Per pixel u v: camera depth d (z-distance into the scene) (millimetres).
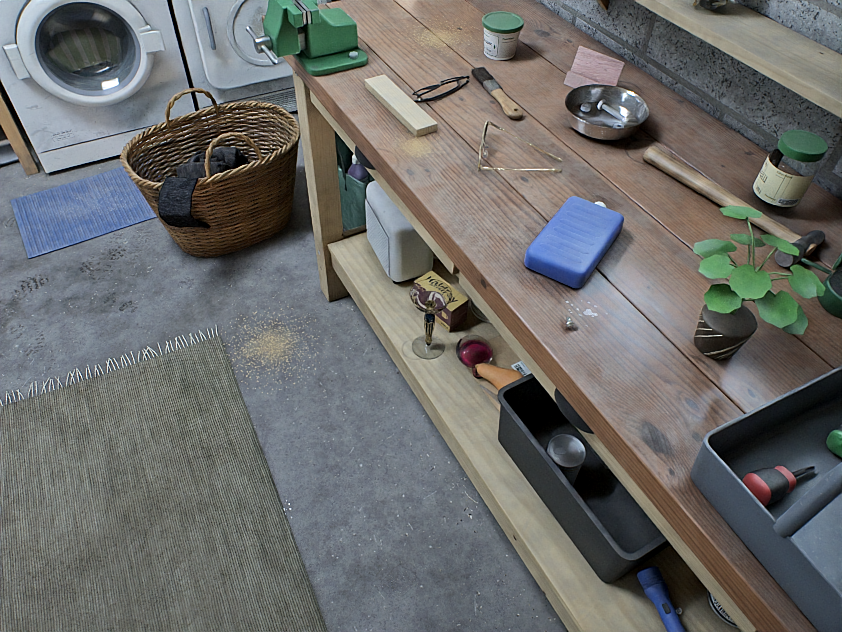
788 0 1037
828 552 663
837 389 777
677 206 1045
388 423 1785
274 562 1517
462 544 1563
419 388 1616
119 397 1814
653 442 751
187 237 2105
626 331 864
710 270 747
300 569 1507
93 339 1957
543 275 931
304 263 2200
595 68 1262
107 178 2474
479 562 1535
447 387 1570
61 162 2468
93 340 1955
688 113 1236
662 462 734
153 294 2087
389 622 1441
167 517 1585
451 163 1109
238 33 2431
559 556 1300
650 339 855
